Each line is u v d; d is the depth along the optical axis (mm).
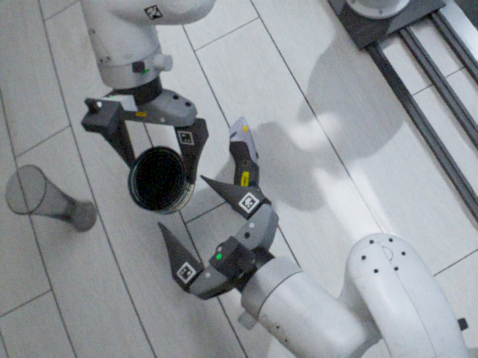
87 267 866
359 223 871
